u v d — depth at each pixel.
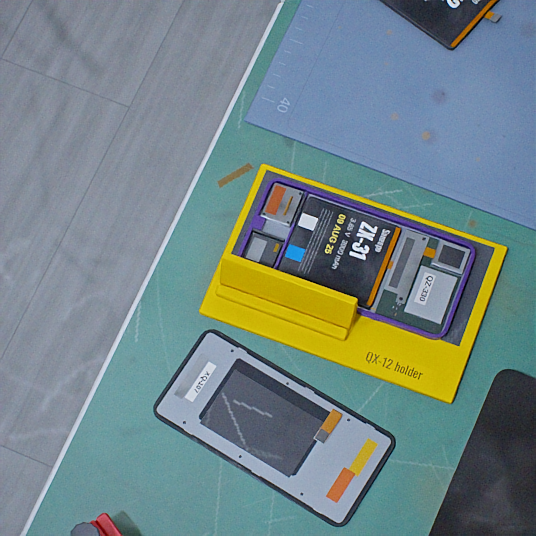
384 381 0.989
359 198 1.028
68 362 1.792
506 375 0.981
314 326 0.992
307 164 1.043
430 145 1.043
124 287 1.822
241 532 0.958
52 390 1.781
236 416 0.982
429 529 0.956
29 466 1.750
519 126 1.046
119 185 1.867
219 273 1.012
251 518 0.961
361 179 1.038
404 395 0.986
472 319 0.997
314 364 0.994
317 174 1.040
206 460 0.975
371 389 0.988
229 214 1.032
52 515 0.965
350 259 1.007
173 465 0.974
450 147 1.042
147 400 0.989
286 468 0.969
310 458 0.971
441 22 1.070
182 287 1.015
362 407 0.984
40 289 1.824
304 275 1.005
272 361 0.996
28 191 1.868
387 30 1.074
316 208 1.021
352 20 1.077
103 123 1.896
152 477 0.972
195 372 0.992
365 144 1.044
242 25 1.938
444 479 0.966
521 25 1.072
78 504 0.967
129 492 0.969
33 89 1.915
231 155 1.047
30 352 1.797
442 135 1.045
